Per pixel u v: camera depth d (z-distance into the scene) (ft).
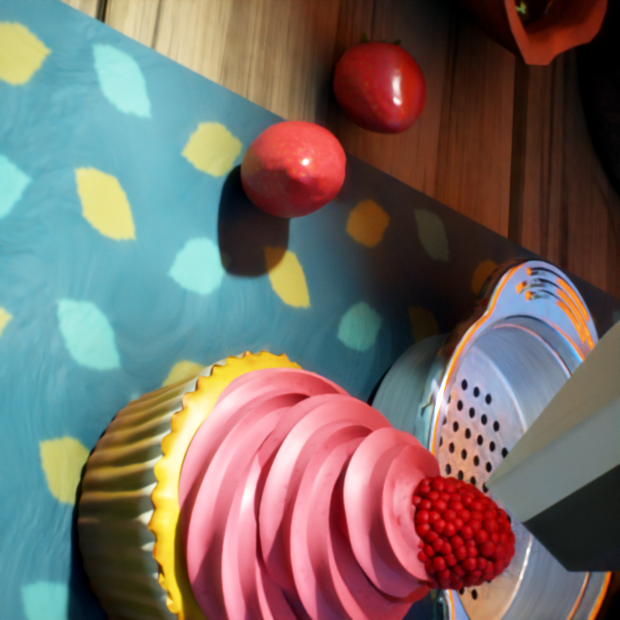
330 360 1.056
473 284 1.232
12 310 0.816
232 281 0.975
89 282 0.867
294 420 0.789
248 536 0.750
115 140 0.897
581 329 1.182
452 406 1.175
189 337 0.935
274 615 0.762
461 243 1.222
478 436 1.214
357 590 0.758
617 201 1.488
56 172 0.854
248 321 0.985
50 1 0.862
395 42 1.082
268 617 0.757
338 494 0.760
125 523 0.785
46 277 0.839
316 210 0.971
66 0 0.875
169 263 0.926
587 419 0.220
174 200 0.936
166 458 0.774
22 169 0.832
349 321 1.080
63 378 0.842
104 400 0.867
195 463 0.773
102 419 0.864
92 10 0.892
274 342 1.005
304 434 0.771
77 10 0.880
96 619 0.843
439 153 1.210
